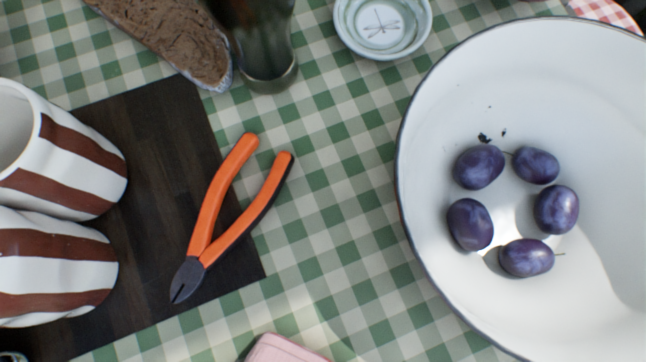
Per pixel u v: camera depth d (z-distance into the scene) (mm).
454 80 295
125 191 338
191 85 364
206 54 359
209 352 309
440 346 314
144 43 361
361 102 365
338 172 348
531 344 252
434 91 283
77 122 271
